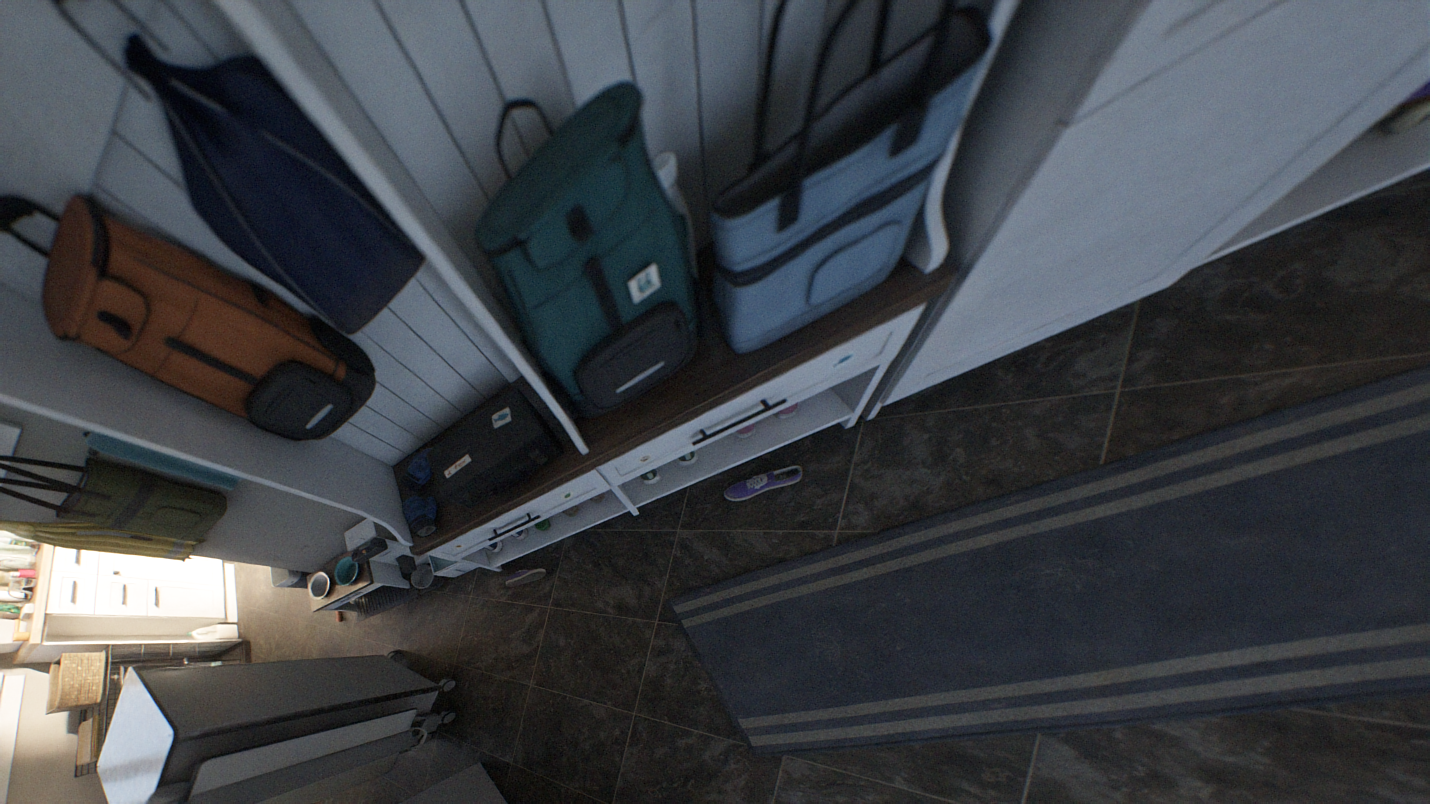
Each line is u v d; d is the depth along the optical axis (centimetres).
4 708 191.4
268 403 68.2
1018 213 45.4
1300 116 42.1
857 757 84.4
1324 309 61.7
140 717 85.4
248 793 82.1
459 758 144.3
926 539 83.0
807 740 89.1
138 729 85.0
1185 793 62.4
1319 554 58.9
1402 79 40.1
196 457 65.4
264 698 98.7
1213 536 64.1
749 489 100.2
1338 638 57.2
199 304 52.1
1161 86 35.8
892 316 57.4
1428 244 57.9
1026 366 78.7
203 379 62.7
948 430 83.8
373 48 42.4
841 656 87.9
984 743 74.8
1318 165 48.1
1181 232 54.7
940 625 80.0
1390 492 56.6
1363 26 35.2
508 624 140.6
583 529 121.7
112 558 220.8
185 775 79.8
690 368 70.5
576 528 121.7
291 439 85.0
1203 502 65.0
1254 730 60.0
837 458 93.9
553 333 57.4
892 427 89.0
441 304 71.7
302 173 45.9
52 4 35.4
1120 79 34.6
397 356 80.2
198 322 53.9
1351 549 57.6
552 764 123.5
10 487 92.8
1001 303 60.8
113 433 57.1
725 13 45.5
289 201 48.0
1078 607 70.6
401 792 158.2
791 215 44.2
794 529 96.6
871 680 84.6
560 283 50.4
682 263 52.3
